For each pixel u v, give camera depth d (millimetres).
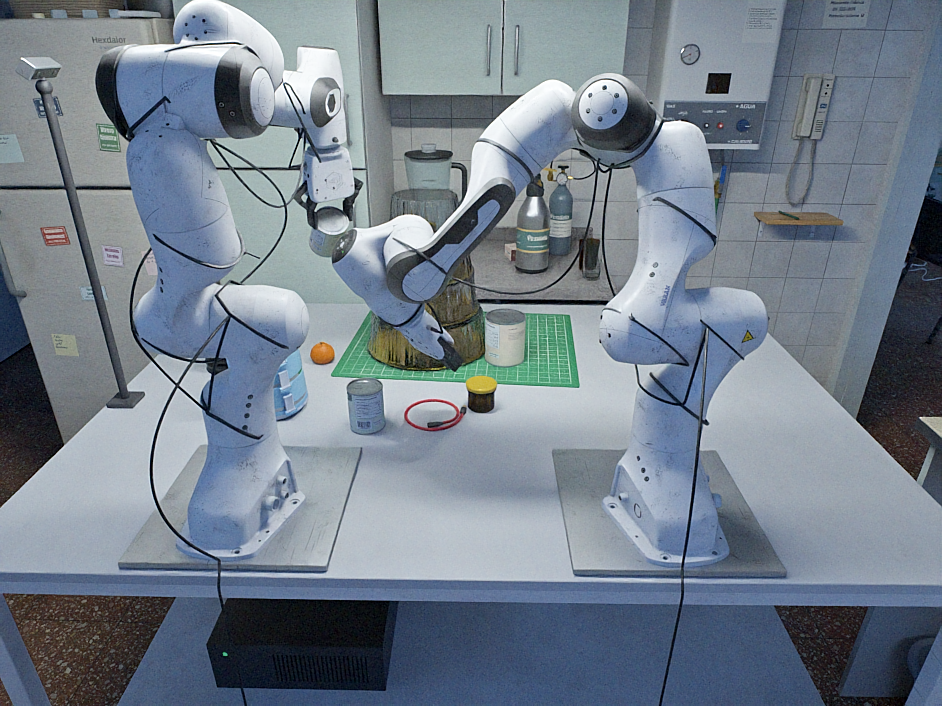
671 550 980
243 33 839
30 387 3283
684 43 2016
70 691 1734
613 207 2471
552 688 1498
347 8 1694
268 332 924
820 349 2710
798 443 1291
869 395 3230
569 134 991
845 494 1144
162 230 794
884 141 2338
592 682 1512
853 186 2412
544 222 2072
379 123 2080
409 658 1571
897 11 2155
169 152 747
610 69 1953
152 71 757
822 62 2230
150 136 752
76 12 1823
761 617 1685
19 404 3127
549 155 1010
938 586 952
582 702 1466
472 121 2347
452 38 1927
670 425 976
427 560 996
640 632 1642
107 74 768
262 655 1444
